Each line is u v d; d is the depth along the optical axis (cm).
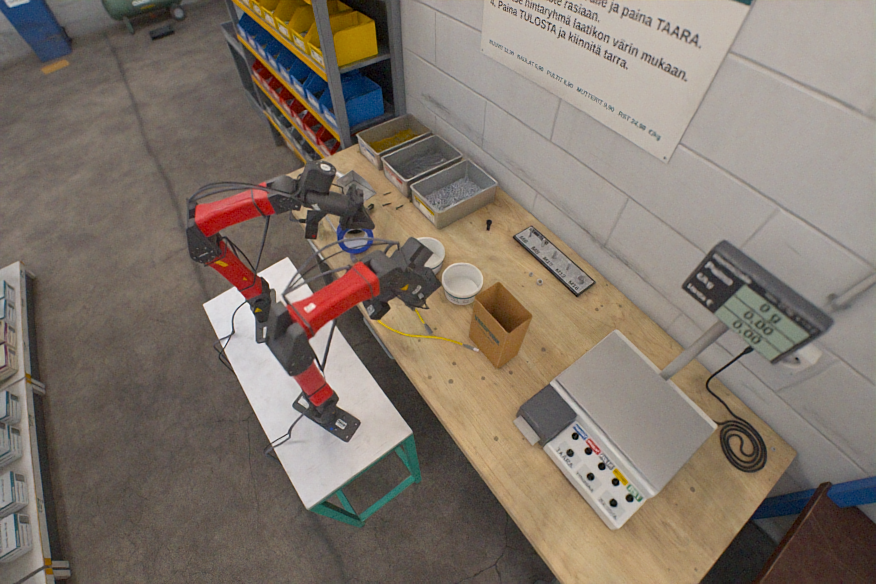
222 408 193.1
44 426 185.7
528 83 111.0
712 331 75.3
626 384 92.5
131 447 181.4
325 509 105.2
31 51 460.1
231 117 344.1
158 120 347.0
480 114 136.5
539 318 116.2
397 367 205.5
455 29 124.0
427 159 155.9
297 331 69.6
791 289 60.4
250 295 111.7
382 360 207.8
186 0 525.7
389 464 178.3
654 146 88.1
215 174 297.6
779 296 60.1
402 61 158.5
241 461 178.6
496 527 162.8
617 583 78.6
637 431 86.1
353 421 106.3
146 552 156.1
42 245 259.6
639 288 114.7
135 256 251.4
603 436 87.7
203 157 310.9
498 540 159.9
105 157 317.0
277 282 134.0
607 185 106.2
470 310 118.1
